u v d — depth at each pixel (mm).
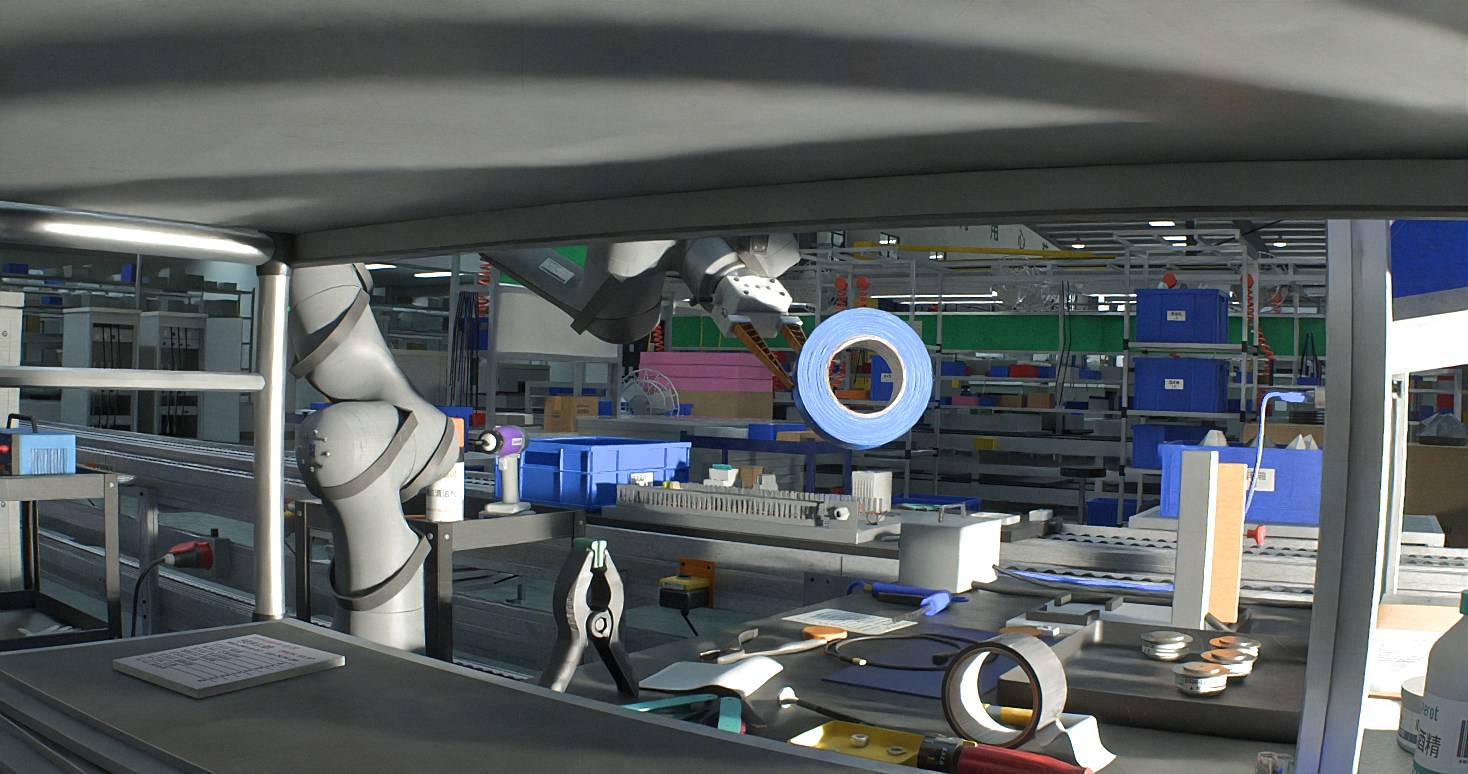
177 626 3561
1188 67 389
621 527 2513
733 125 532
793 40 394
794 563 2255
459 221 833
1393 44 329
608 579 1042
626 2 356
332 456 1268
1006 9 346
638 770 612
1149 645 1222
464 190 728
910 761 854
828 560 2213
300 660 776
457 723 679
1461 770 622
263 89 457
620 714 729
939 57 405
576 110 507
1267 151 508
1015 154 566
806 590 2234
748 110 501
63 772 503
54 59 387
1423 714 660
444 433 1432
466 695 745
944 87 447
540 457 2899
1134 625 1301
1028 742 940
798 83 452
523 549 2649
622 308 1358
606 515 2562
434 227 848
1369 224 605
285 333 950
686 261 1335
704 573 2366
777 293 1293
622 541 2489
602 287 1344
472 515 2390
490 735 660
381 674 782
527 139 571
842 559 2196
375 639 1340
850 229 656
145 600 3614
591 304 1362
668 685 1104
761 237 1289
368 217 851
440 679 782
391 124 533
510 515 2165
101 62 398
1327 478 620
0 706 585
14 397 2881
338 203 780
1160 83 414
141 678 702
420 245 857
